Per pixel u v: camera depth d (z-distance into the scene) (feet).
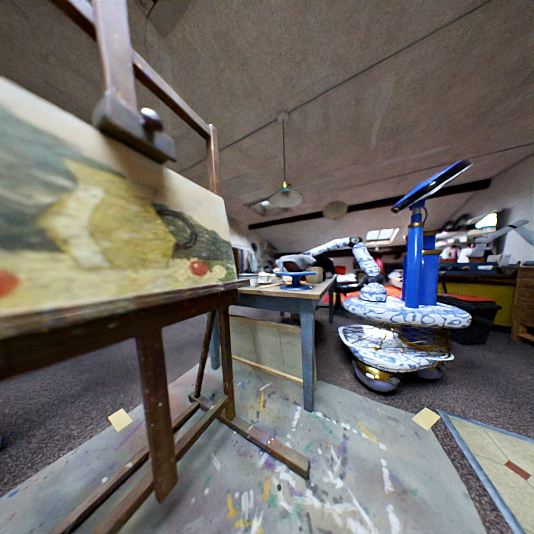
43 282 0.581
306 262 2.030
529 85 3.252
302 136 4.405
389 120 3.974
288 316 6.354
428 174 6.414
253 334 2.895
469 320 2.111
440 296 4.244
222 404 1.809
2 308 0.506
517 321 3.931
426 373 2.574
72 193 0.678
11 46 2.530
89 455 1.709
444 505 1.301
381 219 10.445
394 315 2.306
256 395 2.462
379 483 1.441
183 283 1.072
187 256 1.130
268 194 7.871
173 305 1.145
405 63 2.852
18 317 0.503
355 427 1.944
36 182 0.600
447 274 4.742
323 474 1.510
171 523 1.240
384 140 4.610
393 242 13.093
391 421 2.009
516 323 3.954
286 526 1.214
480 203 7.361
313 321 2.018
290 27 2.393
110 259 0.756
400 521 1.226
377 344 2.799
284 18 2.306
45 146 0.632
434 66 2.905
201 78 3.011
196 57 2.710
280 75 2.991
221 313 1.827
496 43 2.617
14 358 0.596
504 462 1.573
